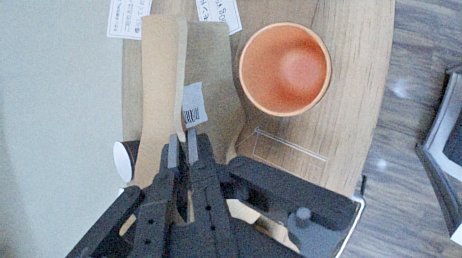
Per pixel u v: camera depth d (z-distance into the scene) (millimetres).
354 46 185
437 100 641
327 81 137
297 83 225
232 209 239
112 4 336
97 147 518
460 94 484
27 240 389
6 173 338
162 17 119
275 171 89
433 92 648
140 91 459
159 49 137
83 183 506
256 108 271
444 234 636
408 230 773
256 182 87
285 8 219
